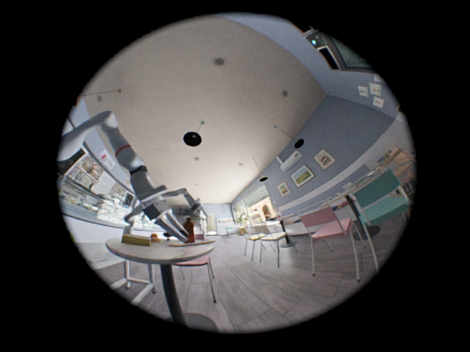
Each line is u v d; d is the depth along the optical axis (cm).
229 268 76.0
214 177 383.9
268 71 84.6
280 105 158.0
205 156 272.2
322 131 156.8
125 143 14.2
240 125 202.0
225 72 85.6
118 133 12.8
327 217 41.1
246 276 51.8
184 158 259.0
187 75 74.9
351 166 95.1
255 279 43.4
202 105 140.5
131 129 116.7
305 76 78.6
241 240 286.7
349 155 98.6
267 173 381.1
